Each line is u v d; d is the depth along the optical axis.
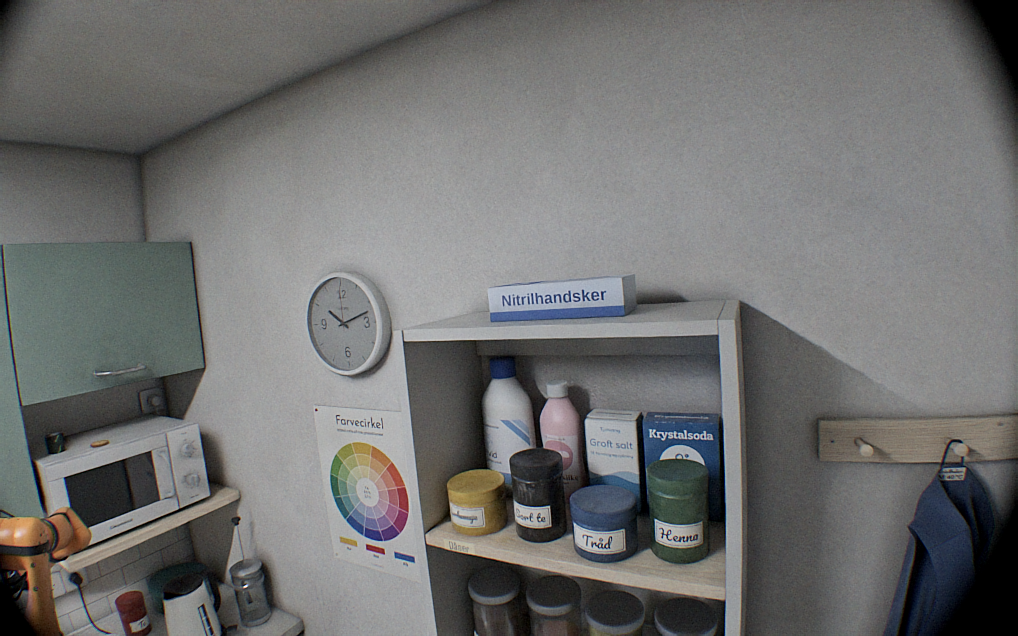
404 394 0.827
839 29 0.700
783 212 0.769
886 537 0.721
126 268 1.358
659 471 0.707
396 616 1.259
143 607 1.372
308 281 1.299
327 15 0.958
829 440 0.746
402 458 1.192
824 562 0.771
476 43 1.005
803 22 0.724
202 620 1.285
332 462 1.312
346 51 1.129
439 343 0.913
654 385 0.892
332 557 1.357
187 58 1.043
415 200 1.111
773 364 0.795
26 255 1.122
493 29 0.984
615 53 0.874
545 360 0.992
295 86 1.267
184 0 0.821
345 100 1.187
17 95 1.022
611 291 0.720
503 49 0.977
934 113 0.649
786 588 0.803
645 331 0.631
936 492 0.630
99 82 1.071
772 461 0.805
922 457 0.679
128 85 1.119
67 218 1.465
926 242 0.673
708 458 0.771
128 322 1.355
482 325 0.771
